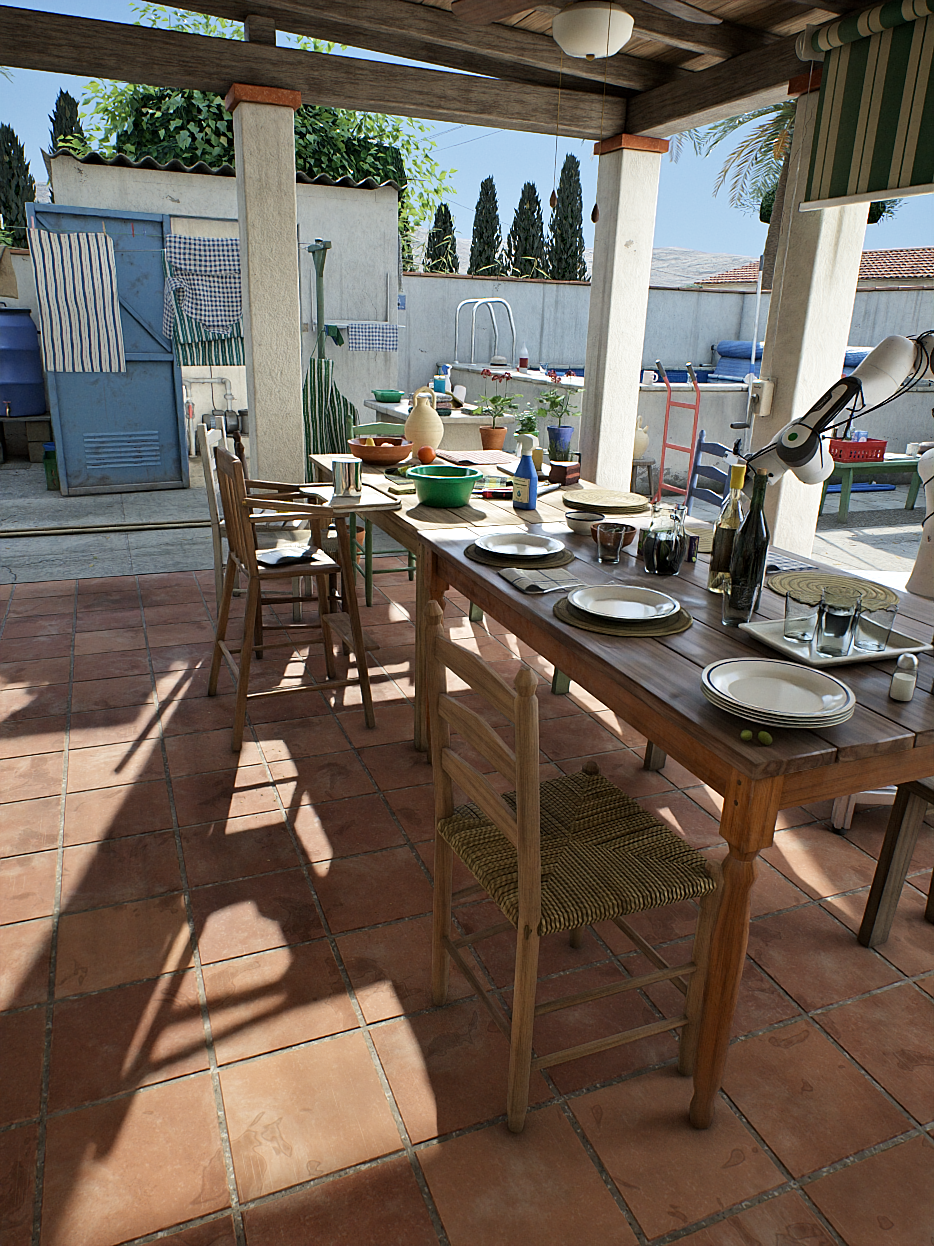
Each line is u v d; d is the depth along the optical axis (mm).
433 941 1731
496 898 1429
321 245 5317
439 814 1627
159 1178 1406
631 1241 1335
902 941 2017
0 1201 1361
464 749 2848
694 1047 1605
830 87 3249
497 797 1396
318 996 1794
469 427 5227
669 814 2510
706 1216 1378
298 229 6644
